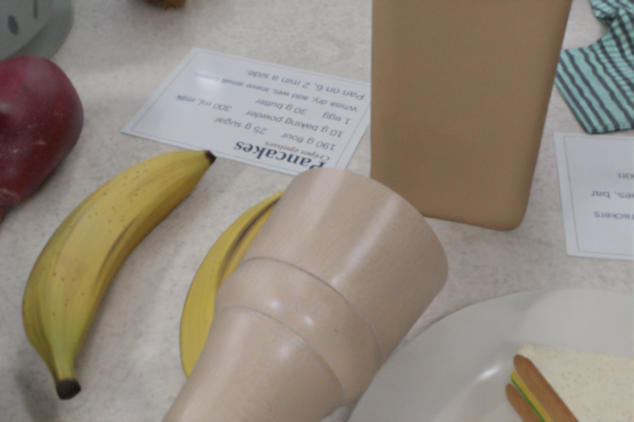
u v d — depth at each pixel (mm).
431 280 302
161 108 507
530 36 326
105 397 358
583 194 433
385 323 284
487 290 391
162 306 394
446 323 352
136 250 422
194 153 438
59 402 358
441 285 313
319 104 502
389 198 294
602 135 467
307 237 285
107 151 481
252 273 281
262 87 518
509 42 332
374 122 387
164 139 485
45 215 444
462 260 405
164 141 483
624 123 470
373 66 363
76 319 354
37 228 437
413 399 328
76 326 352
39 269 372
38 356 376
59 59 555
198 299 355
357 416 322
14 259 422
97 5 605
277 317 269
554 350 306
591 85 498
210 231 429
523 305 358
